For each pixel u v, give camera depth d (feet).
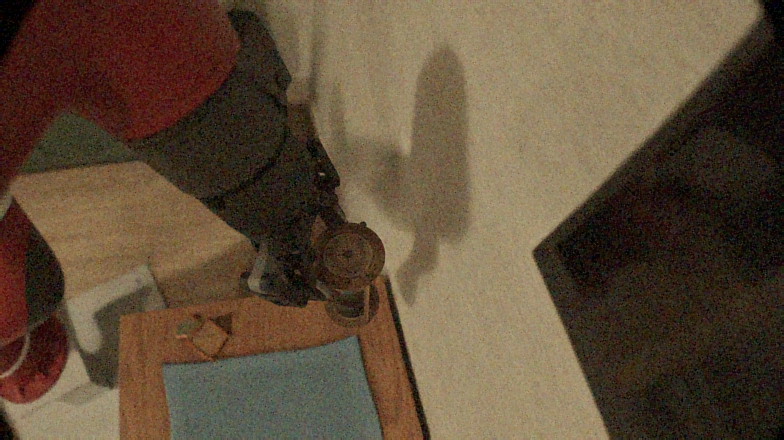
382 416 1.879
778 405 0.262
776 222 0.266
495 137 1.056
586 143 0.745
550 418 0.953
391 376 1.988
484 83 1.073
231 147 0.612
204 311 1.958
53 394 2.077
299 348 1.966
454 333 1.487
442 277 1.535
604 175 0.713
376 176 2.341
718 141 0.307
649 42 0.574
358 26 2.331
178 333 1.829
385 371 1.995
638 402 0.421
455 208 1.348
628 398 0.436
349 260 1.165
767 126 0.262
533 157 0.911
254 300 2.044
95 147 3.660
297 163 0.778
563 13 0.746
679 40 0.524
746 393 0.296
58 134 3.368
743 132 0.283
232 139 0.605
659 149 0.368
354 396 1.888
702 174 0.326
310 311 2.077
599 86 0.692
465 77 1.170
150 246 3.779
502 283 1.111
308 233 0.954
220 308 1.984
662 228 0.375
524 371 1.051
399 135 1.835
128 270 3.605
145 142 0.542
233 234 4.043
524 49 0.884
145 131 0.523
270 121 0.667
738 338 0.305
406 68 1.639
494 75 1.020
